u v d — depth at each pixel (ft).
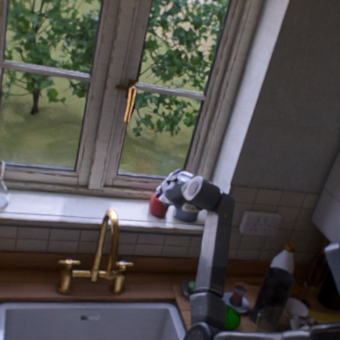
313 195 5.955
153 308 5.370
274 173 5.690
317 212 5.980
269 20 5.087
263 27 5.197
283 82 5.164
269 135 5.428
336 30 5.041
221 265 4.121
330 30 5.023
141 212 5.697
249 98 5.336
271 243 6.149
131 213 5.620
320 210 5.928
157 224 5.529
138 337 5.505
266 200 5.808
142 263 5.727
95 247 5.500
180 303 5.448
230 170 5.610
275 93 5.201
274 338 3.121
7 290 5.009
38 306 4.989
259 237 6.052
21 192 5.480
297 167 5.733
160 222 5.600
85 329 5.253
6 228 5.105
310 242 6.310
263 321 5.311
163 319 5.481
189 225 5.681
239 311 5.476
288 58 5.049
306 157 5.698
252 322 5.417
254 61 5.313
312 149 5.666
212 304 3.850
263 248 6.154
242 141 5.392
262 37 5.194
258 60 5.226
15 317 4.945
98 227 5.285
